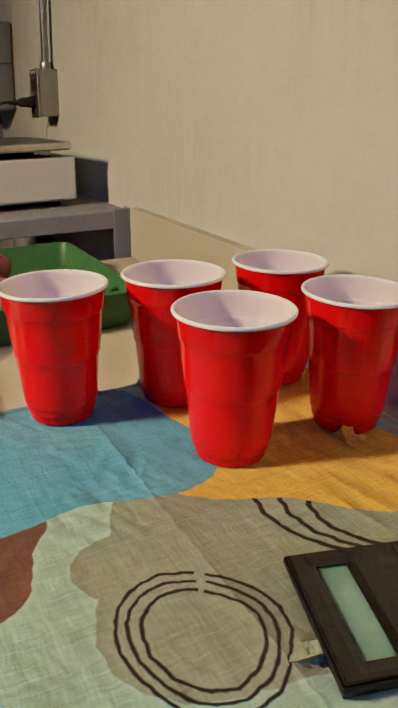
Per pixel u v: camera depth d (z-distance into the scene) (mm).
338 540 410
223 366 448
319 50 634
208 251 892
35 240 1892
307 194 700
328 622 327
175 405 588
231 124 813
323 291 561
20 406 594
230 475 485
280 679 306
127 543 408
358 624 329
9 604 354
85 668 313
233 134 814
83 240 1464
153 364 571
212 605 356
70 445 526
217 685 304
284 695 297
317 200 687
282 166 732
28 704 291
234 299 515
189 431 549
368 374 510
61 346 516
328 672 309
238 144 807
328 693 297
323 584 356
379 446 524
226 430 473
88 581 374
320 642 318
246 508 445
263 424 481
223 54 798
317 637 322
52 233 1112
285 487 469
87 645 328
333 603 342
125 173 1166
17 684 302
